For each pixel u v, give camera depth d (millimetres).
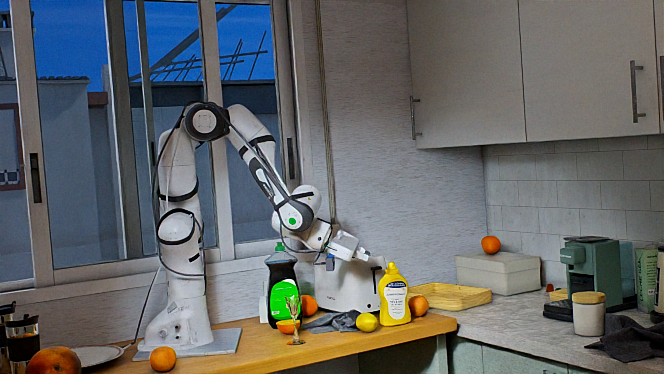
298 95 2824
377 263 2622
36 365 1910
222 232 2695
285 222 2351
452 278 3188
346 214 2932
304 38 2840
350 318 2490
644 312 2475
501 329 2388
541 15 2474
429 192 3128
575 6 2356
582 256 2466
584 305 2229
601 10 2277
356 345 2305
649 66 2157
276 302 2513
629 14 2197
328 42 2891
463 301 2692
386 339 2358
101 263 2491
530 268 2921
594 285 2462
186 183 2320
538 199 3010
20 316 2355
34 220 2386
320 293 2725
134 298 2529
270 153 2364
